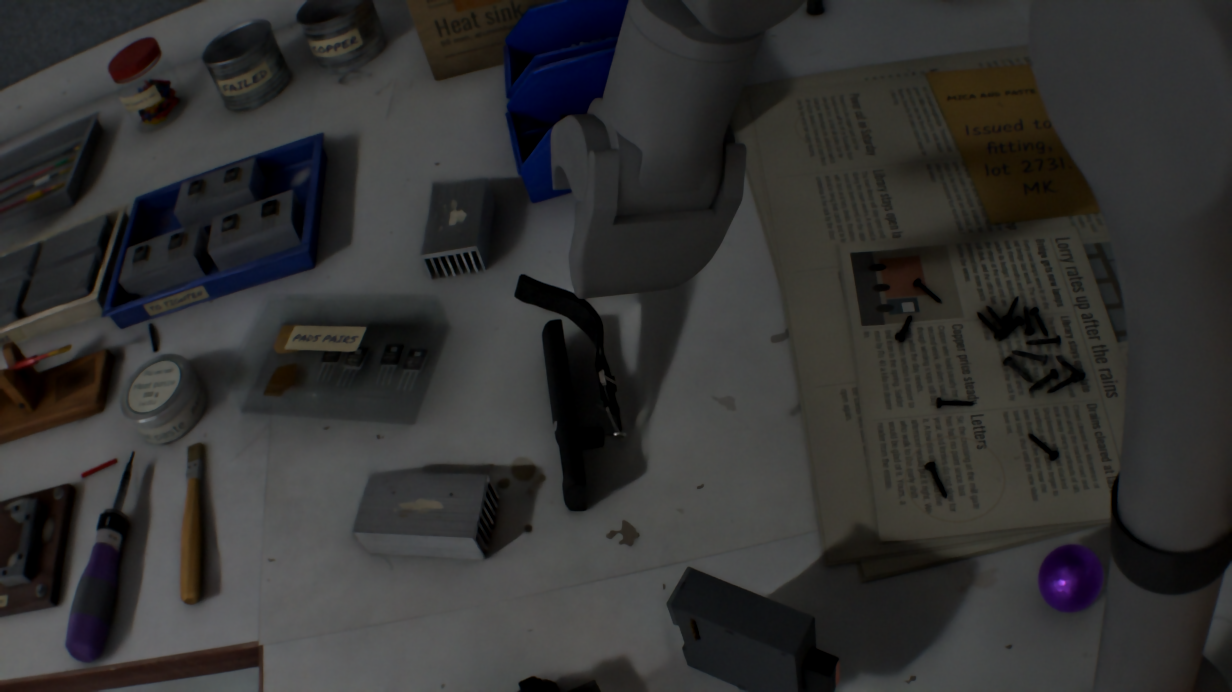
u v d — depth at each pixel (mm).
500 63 1052
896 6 1016
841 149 876
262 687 651
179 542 737
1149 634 328
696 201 530
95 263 938
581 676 625
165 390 790
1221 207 194
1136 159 204
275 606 689
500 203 909
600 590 660
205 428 805
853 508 661
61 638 697
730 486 692
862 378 720
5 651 696
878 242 798
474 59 1043
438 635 657
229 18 1193
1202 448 264
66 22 1128
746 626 532
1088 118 212
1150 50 182
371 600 681
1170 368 252
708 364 759
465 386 784
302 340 788
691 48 430
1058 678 570
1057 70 215
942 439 679
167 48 1202
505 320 819
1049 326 721
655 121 472
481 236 854
